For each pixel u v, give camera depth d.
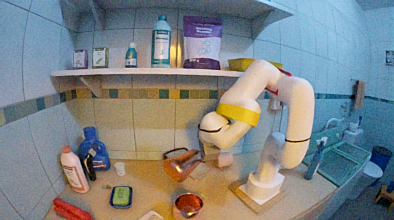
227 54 0.690
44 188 0.301
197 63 0.565
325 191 0.352
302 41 0.738
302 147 0.282
